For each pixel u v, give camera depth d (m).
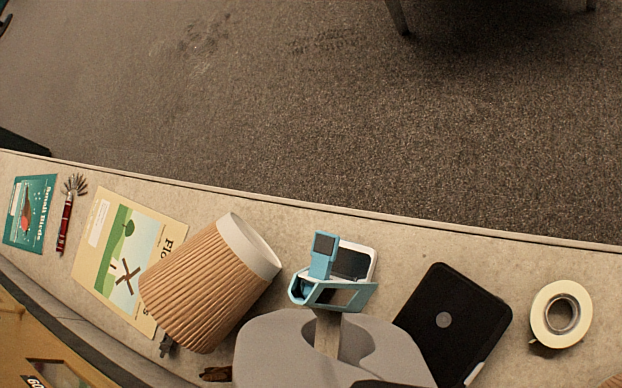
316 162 1.243
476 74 1.107
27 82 2.498
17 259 0.643
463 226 0.344
